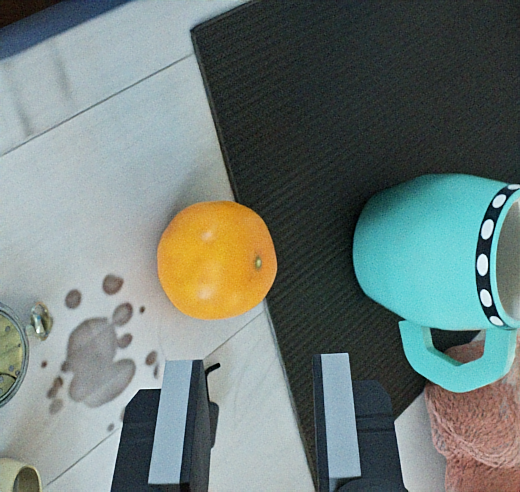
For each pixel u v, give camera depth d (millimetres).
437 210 601
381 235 622
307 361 627
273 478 615
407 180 645
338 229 639
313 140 615
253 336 592
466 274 586
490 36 762
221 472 581
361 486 160
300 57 602
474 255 582
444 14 712
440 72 713
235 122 565
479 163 760
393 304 631
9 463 461
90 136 495
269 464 611
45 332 482
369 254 631
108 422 516
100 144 499
